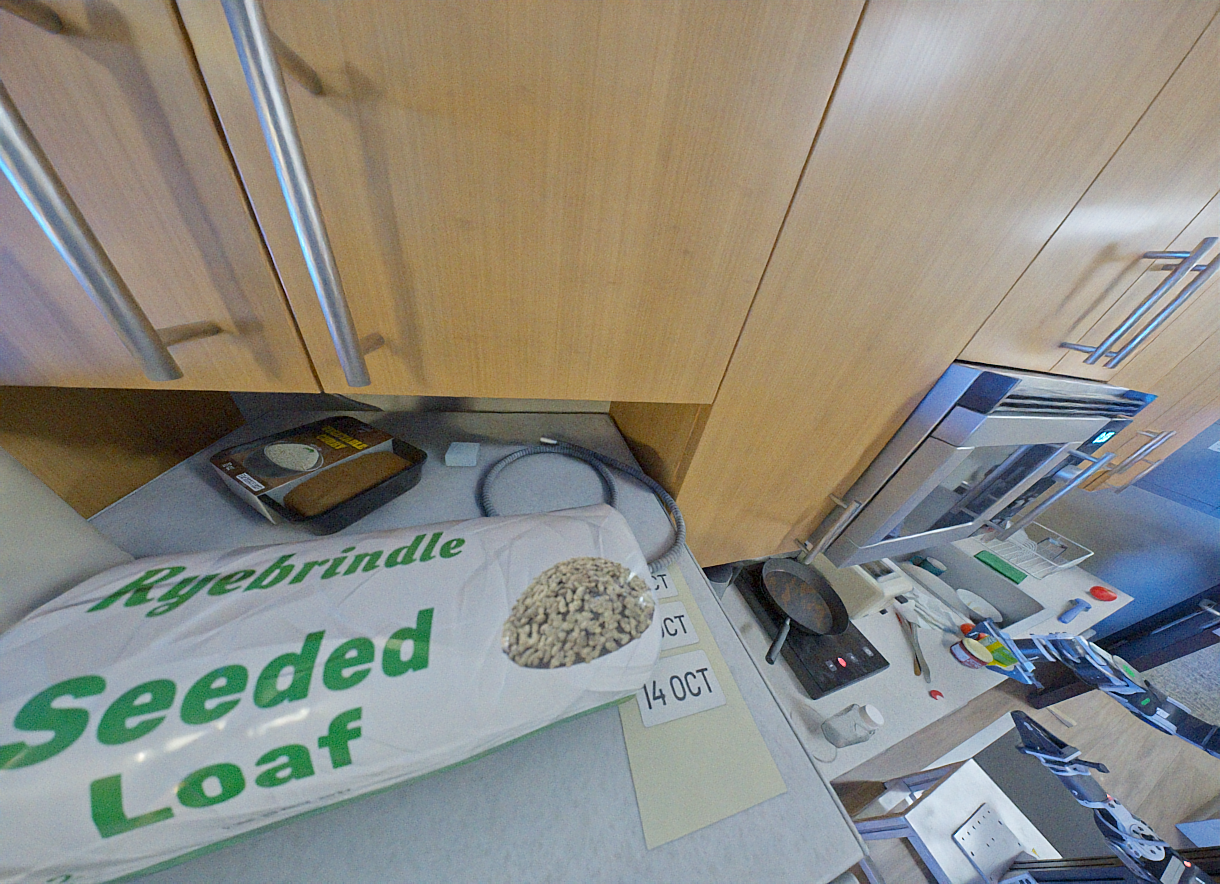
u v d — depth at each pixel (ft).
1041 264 1.033
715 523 1.447
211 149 0.436
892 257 0.855
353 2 0.397
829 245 0.783
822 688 2.275
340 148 0.471
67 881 0.273
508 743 0.471
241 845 0.418
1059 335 1.326
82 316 0.497
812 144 0.648
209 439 1.391
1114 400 1.458
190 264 0.499
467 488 1.173
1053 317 1.234
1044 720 4.842
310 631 0.364
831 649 2.557
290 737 0.314
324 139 0.461
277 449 1.019
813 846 0.494
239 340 0.575
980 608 4.019
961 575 4.280
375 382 0.685
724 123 0.580
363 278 0.573
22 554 0.513
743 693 0.687
